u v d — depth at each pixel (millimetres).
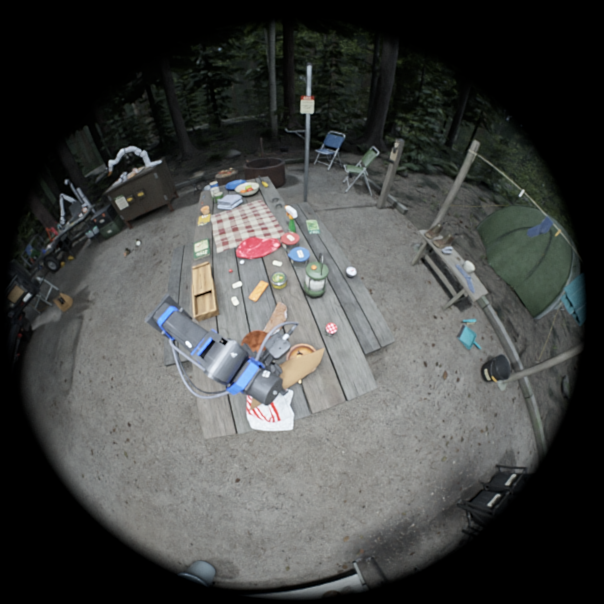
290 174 3473
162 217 2778
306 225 1725
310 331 831
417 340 1572
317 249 1543
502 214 1970
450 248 1511
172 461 1024
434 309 1746
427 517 718
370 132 4513
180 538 634
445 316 1700
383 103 3485
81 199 2095
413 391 1333
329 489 975
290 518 849
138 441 1062
